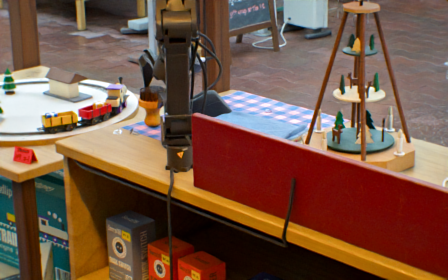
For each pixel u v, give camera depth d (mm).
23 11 3716
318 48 6979
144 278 2812
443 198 1947
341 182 2114
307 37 7187
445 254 1975
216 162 2362
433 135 5355
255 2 6765
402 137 2602
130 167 2559
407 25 7535
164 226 3051
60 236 3330
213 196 2382
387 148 2531
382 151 2512
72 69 6602
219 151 2346
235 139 2300
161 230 3047
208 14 3057
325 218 2169
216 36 3066
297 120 2866
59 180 3440
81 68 6620
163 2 2372
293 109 2954
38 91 3449
